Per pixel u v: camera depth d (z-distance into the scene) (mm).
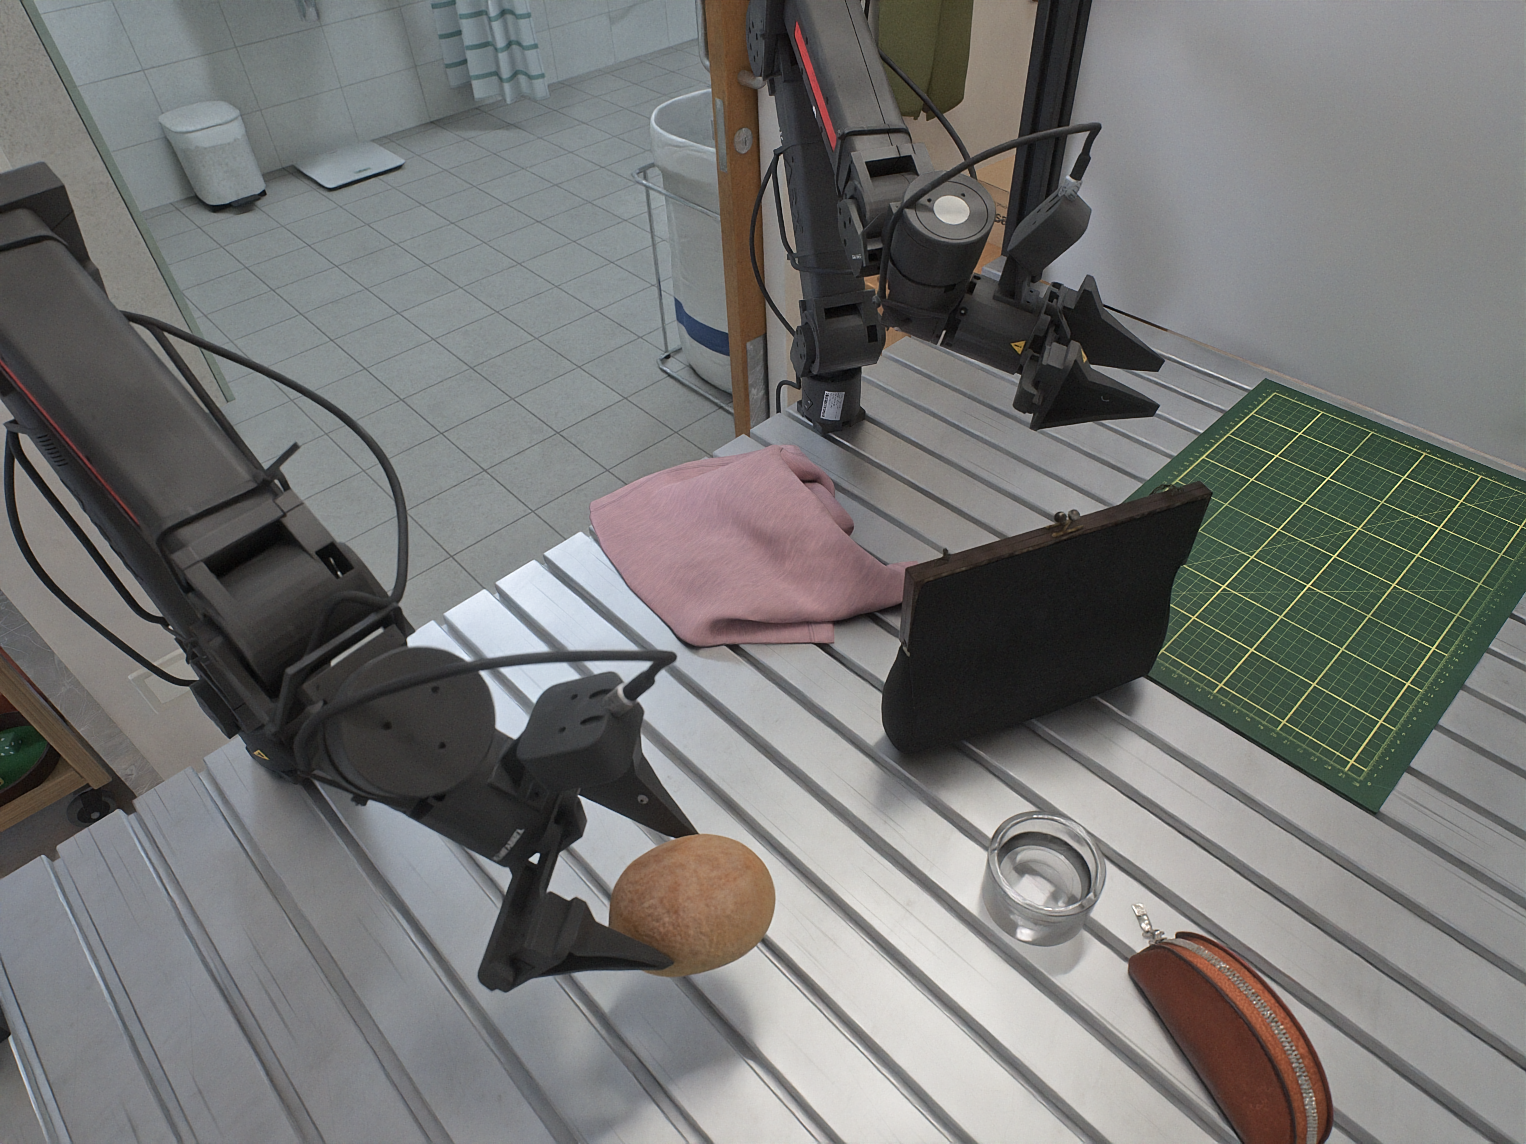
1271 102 913
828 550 800
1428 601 798
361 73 3509
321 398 523
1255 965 606
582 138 3588
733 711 746
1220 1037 528
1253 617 793
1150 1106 541
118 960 622
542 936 436
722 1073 561
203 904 648
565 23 3937
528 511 2087
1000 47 1903
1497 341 879
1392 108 846
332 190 3332
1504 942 599
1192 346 1085
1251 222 983
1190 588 818
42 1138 550
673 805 550
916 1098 559
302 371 2517
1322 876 634
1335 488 902
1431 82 816
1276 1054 507
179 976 614
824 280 890
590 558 874
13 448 549
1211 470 927
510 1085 561
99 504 545
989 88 1944
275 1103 558
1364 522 868
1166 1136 530
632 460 2201
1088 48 1013
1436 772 686
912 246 629
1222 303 1049
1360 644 768
